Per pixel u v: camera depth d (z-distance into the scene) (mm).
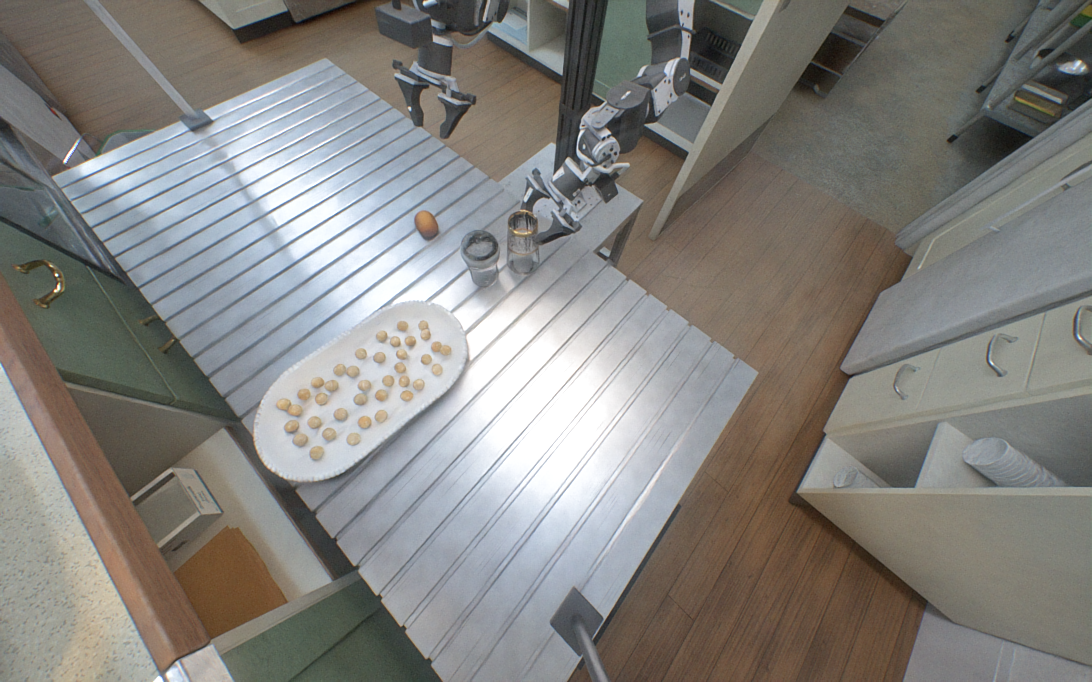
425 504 576
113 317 718
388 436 585
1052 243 982
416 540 554
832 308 1661
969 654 1000
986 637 996
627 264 1701
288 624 485
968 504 753
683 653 1078
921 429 988
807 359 1537
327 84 1026
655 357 714
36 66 2066
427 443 618
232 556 671
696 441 646
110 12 2344
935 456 882
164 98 2013
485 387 679
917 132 2300
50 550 362
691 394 685
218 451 778
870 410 1154
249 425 613
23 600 344
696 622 1113
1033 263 988
